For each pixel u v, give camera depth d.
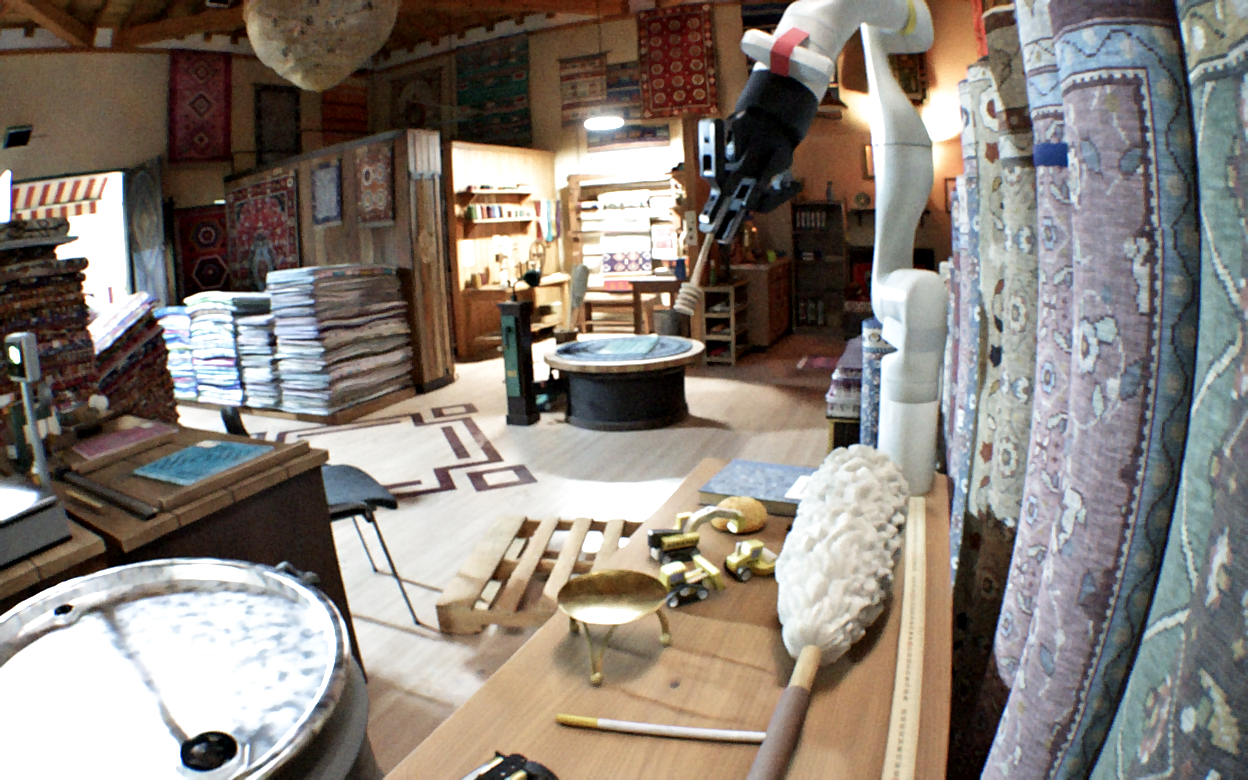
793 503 0.961
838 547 0.623
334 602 1.776
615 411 4.604
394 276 5.742
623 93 8.436
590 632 0.714
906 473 0.995
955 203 1.460
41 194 5.972
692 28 7.843
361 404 5.326
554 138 8.986
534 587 2.647
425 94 9.549
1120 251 0.286
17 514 0.946
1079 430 0.338
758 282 6.837
